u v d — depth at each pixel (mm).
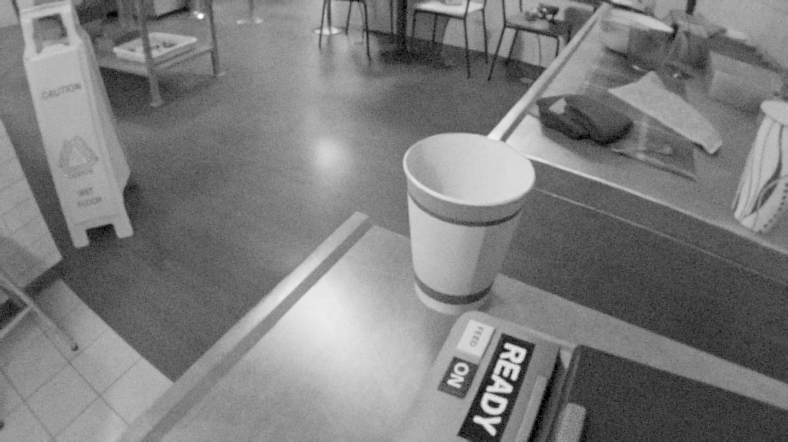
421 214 290
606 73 782
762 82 802
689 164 527
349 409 276
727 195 476
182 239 1763
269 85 3002
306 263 371
